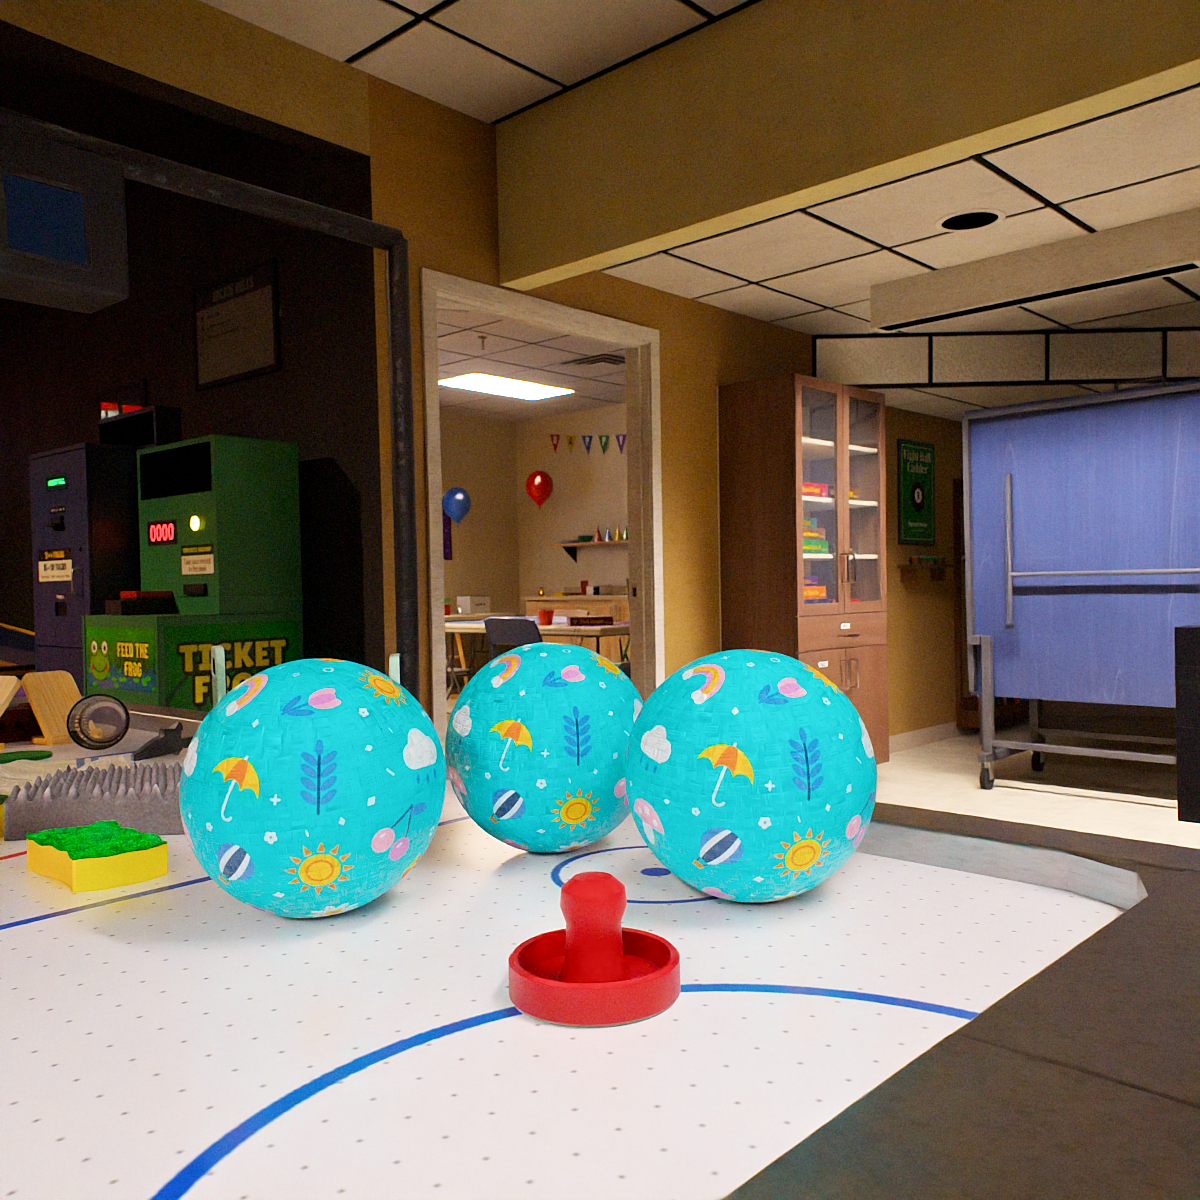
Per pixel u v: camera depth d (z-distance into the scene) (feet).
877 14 9.509
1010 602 16.332
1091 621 15.747
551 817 2.774
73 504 12.590
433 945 2.256
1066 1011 1.636
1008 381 18.222
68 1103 1.621
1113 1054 1.493
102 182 3.688
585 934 1.924
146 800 3.348
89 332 16.420
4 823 3.336
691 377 15.667
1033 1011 1.636
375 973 2.104
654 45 11.078
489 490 36.183
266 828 2.216
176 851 3.139
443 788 2.496
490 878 2.754
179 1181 1.398
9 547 18.854
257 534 11.709
